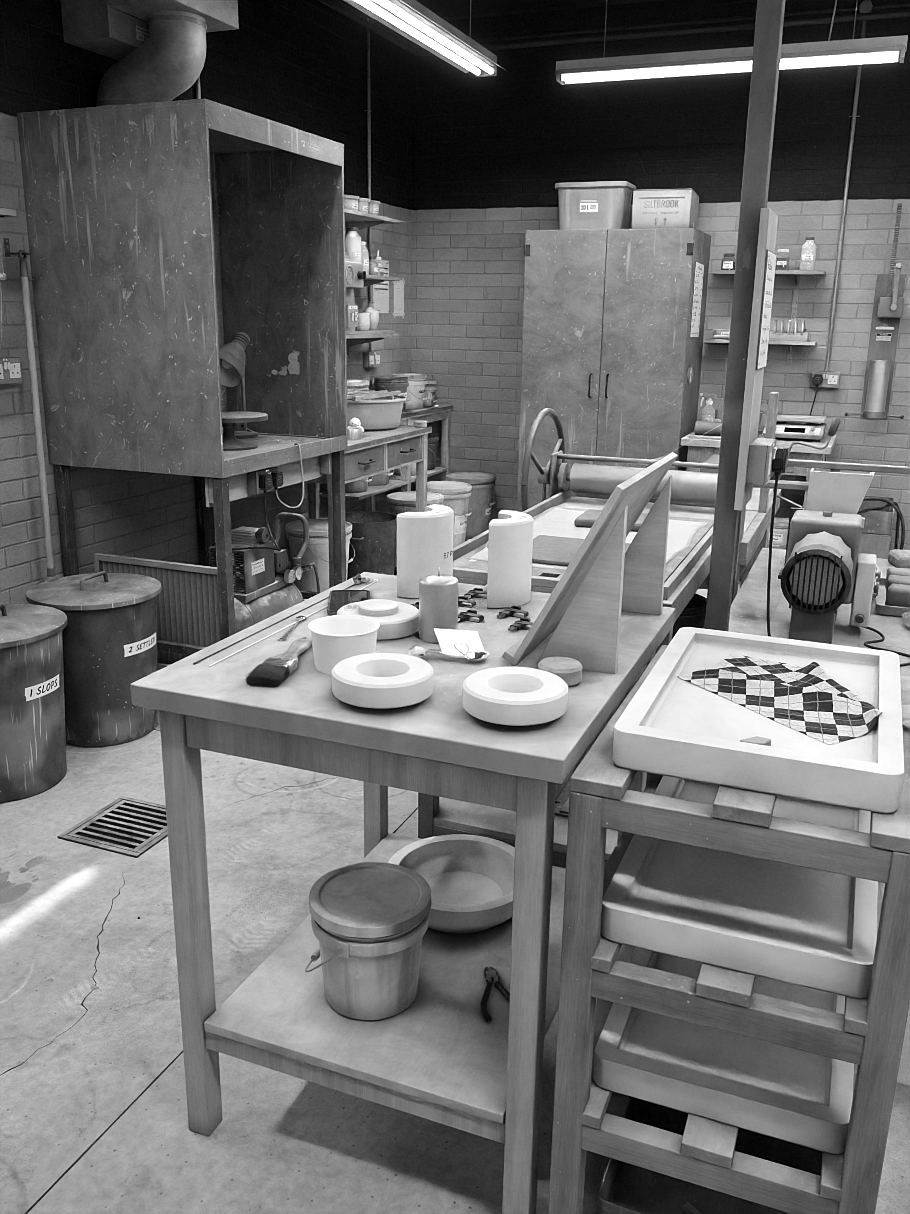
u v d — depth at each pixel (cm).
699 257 537.2
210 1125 179.7
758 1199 139.4
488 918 193.9
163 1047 201.6
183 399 343.0
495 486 648.3
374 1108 187.0
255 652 171.7
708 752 131.0
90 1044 202.1
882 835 120.3
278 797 307.0
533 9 531.8
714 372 581.2
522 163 592.0
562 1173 150.6
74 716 336.4
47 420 366.9
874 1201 132.6
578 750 138.8
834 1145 139.0
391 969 171.2
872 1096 129.0
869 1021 126.7
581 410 559.7
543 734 139.8
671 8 542.8
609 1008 169.0
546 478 319.0
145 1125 182.1
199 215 323.5
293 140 360.7
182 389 342.1
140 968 225.8
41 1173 171.5
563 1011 143.4
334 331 413.0
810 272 531.6
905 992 124.0
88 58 366.1
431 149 609.8
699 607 347.9
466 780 142.2
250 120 335.7
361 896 175.4
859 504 267.7
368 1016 173.4
